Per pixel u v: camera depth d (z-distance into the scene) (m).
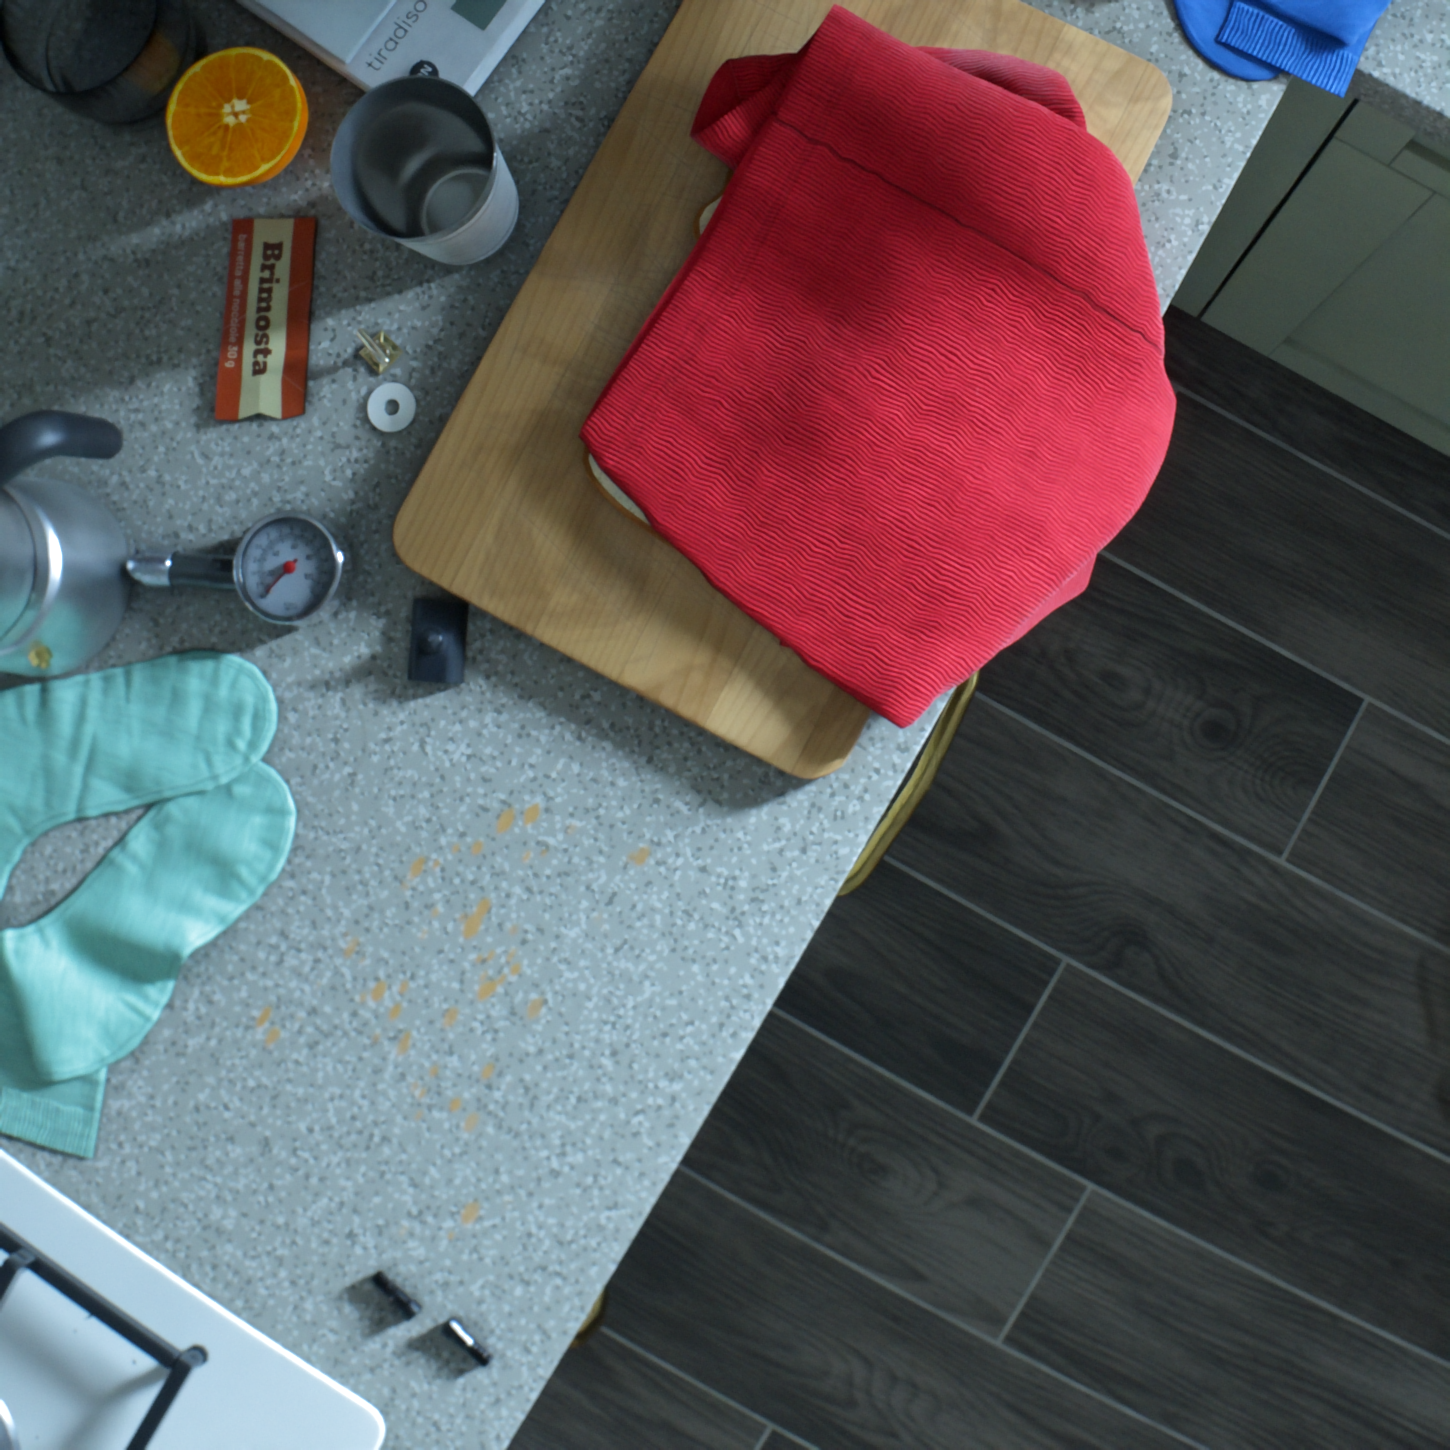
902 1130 1.621
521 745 0.851
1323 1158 1.611
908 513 0.842
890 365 0.854
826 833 0.842
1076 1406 1.551
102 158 0.925
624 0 0.946
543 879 0.835
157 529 0.876
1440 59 0.938
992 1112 1.625
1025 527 0.846
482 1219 0.794
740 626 0.849
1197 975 1.657
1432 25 0.943
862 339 0.859
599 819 0.843
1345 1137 1.616
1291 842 1.689
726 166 0.905
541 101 0.933
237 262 0.909
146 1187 0.794
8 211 0.918
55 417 0.731
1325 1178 1.606
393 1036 0.815
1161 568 1.755
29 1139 0.797
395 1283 0.782
